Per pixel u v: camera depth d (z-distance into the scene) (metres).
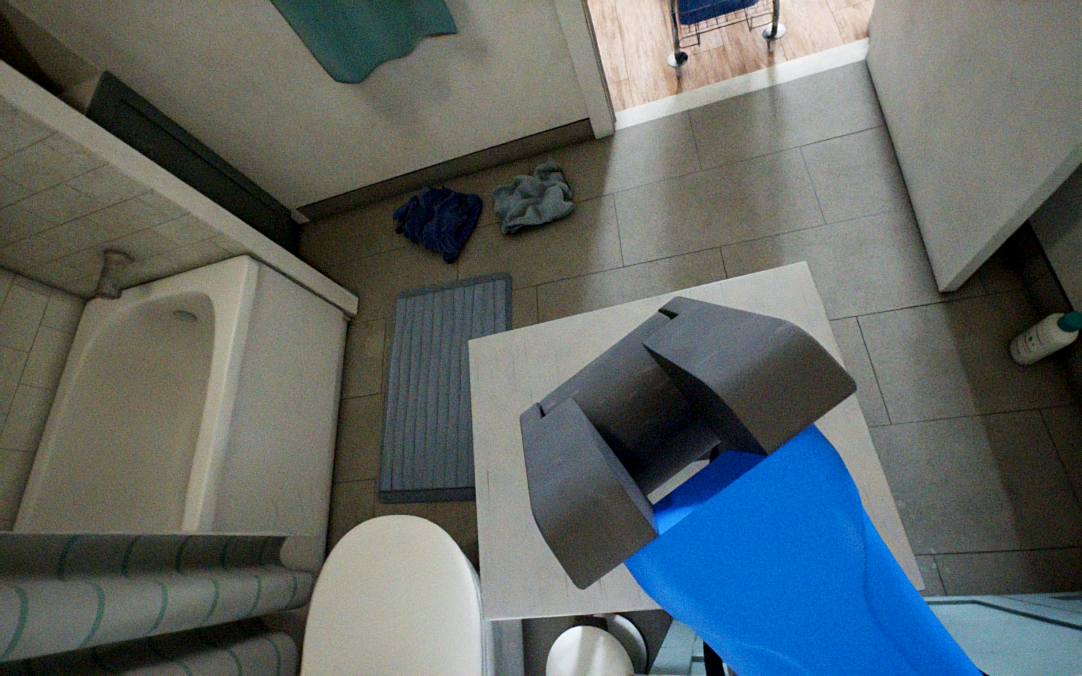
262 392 1.423
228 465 1.279
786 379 0.125
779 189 1.497
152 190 1.193
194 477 1.216
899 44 1.310
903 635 0.115
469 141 1.803
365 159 1.858
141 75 1.480
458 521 1.474
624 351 0.205
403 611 0.963
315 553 1.509
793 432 0.123
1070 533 1.014
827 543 0.120
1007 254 1.231
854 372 1.257
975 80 1.004
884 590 0.117
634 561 0.130
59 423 1.485
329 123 1.690
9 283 1.475
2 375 1.424
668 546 0.127
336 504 1.635
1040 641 0.610
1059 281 1.095
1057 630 0.657
